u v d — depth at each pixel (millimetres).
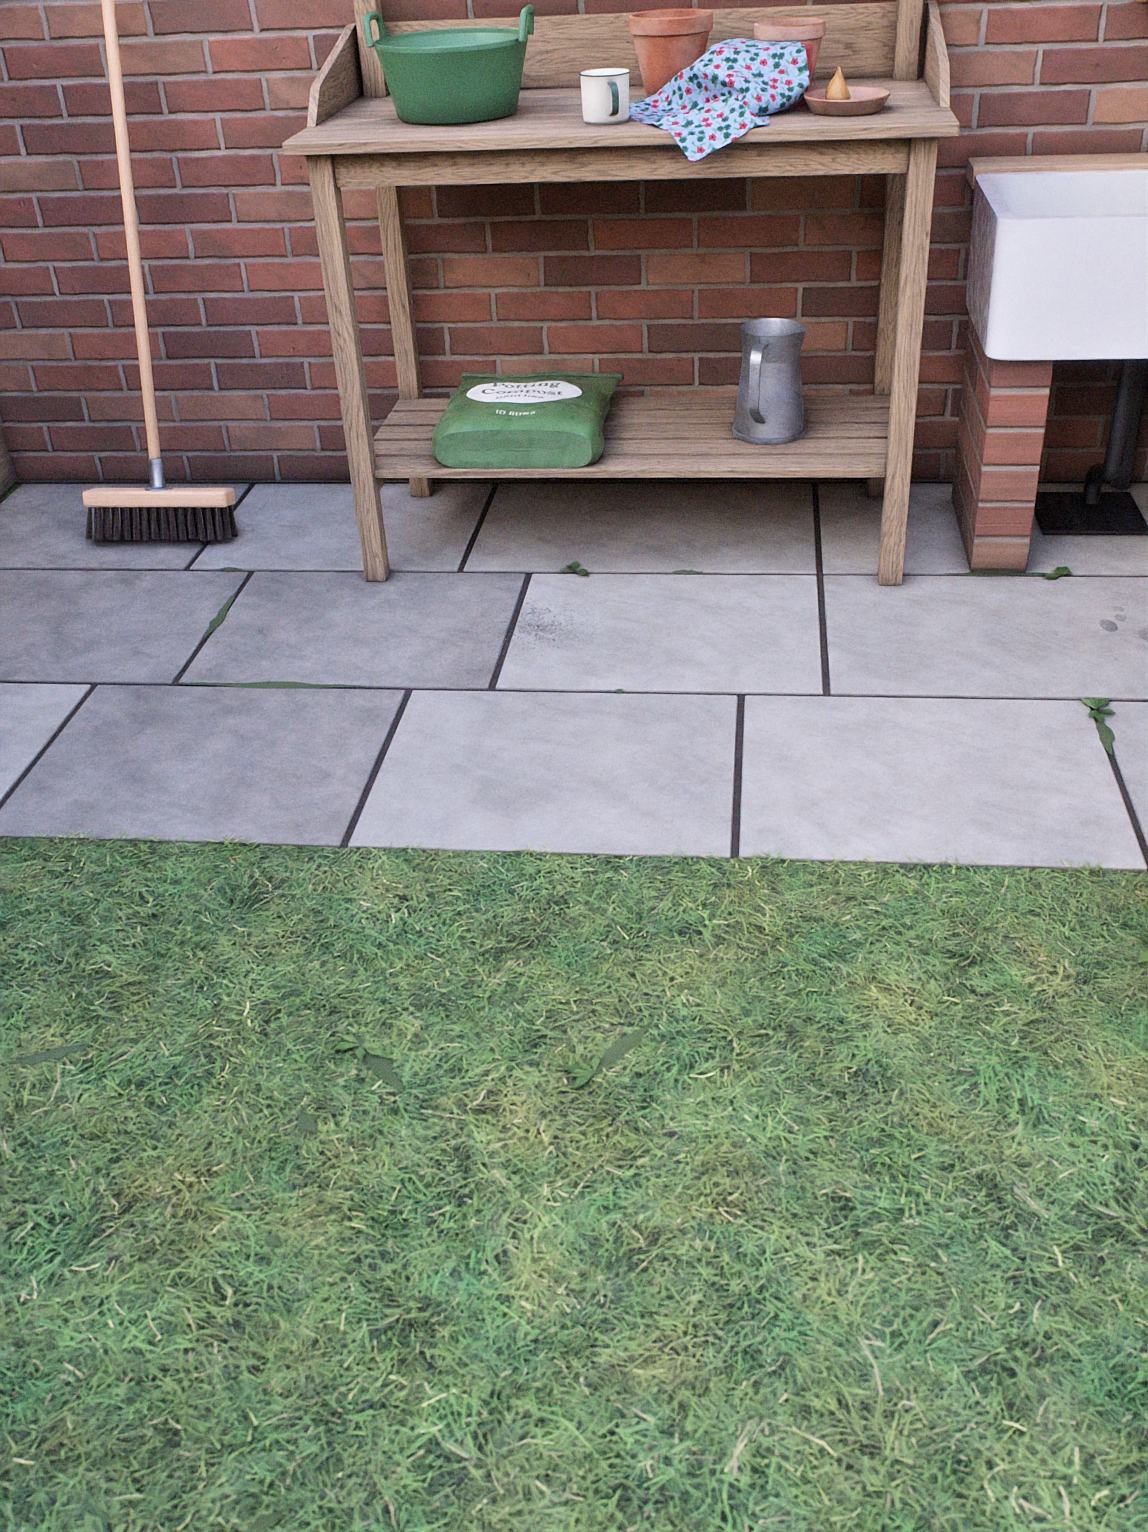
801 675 2609
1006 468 2799
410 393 3265
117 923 2093
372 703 2594
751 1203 1616
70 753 2496
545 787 2340
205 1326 1513
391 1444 1392
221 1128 1747
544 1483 1352
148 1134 1744
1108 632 2691
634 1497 1337
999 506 2842
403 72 2566
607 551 3096
